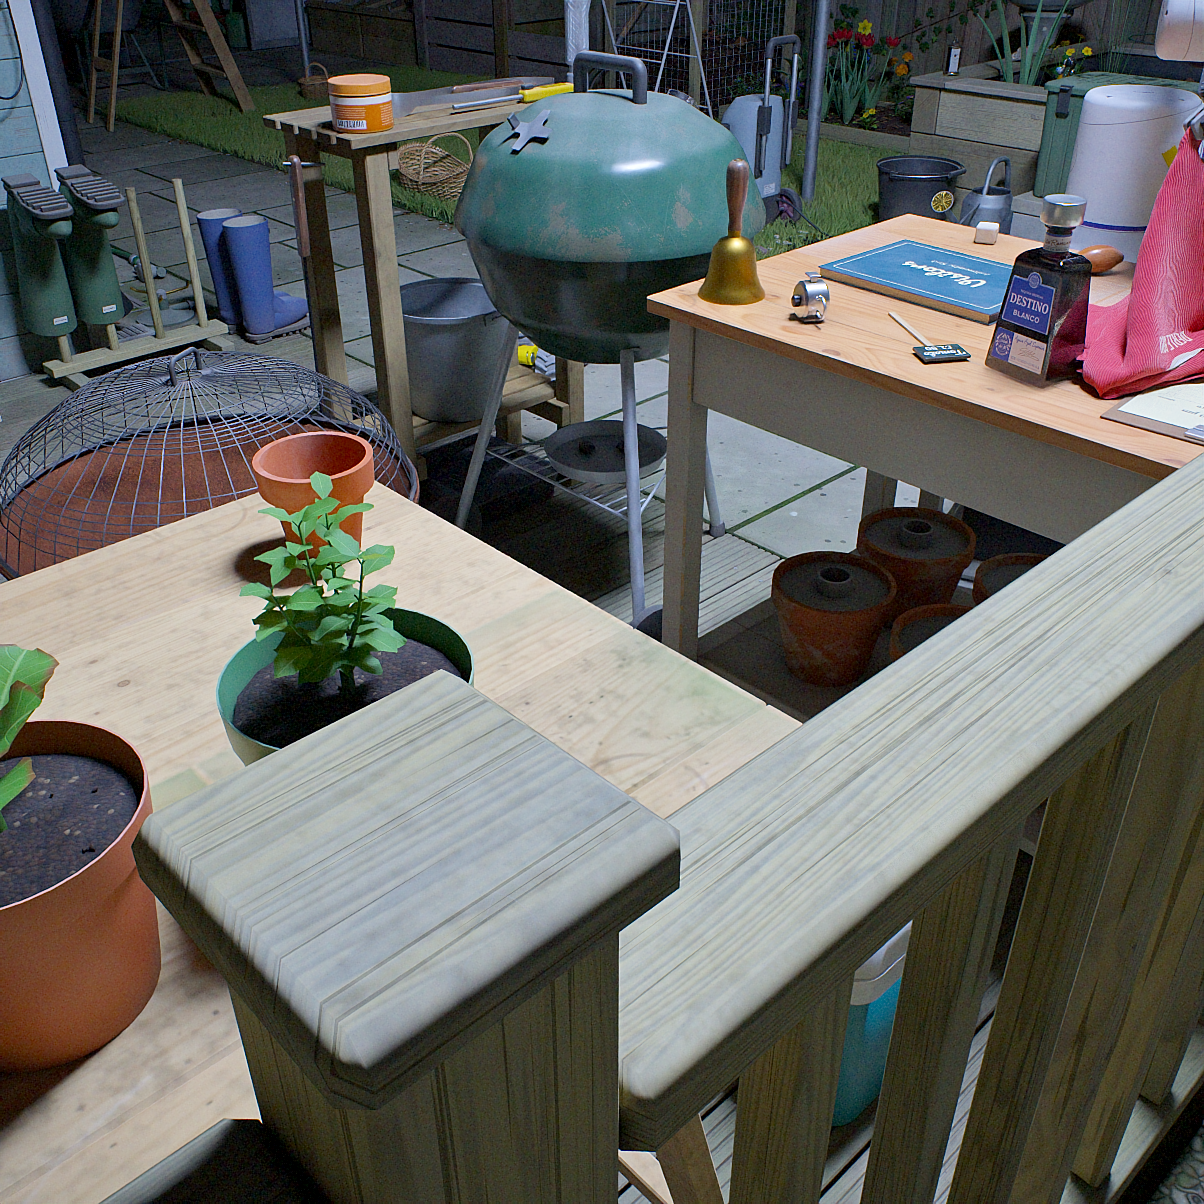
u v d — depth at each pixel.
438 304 2.468
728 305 1.449
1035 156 3.992
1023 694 0.482
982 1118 0.795
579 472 2.029
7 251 3.075
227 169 5.296
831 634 1.627
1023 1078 0.751
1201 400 1.179
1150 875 0.783
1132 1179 1.160
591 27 6.416
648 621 1.914
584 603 0.880
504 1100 0.281
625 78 6.438
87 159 5.499
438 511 2.249
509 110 2.115
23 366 3.212
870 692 0.485
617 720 0.761
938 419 1.263
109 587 0.905
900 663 0.502
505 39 6.952
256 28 8.384
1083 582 0.555
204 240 3.341
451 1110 0.267
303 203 2.045
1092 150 1.725
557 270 1.733
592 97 1.791
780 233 4.281
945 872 0.423
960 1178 0.836
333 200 4.809
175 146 5.723
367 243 2.050
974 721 0.468
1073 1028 0.883
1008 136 4.035
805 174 4.541
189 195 4.901
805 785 0.437
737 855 0.407
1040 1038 0.731
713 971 0.365
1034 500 1.214
